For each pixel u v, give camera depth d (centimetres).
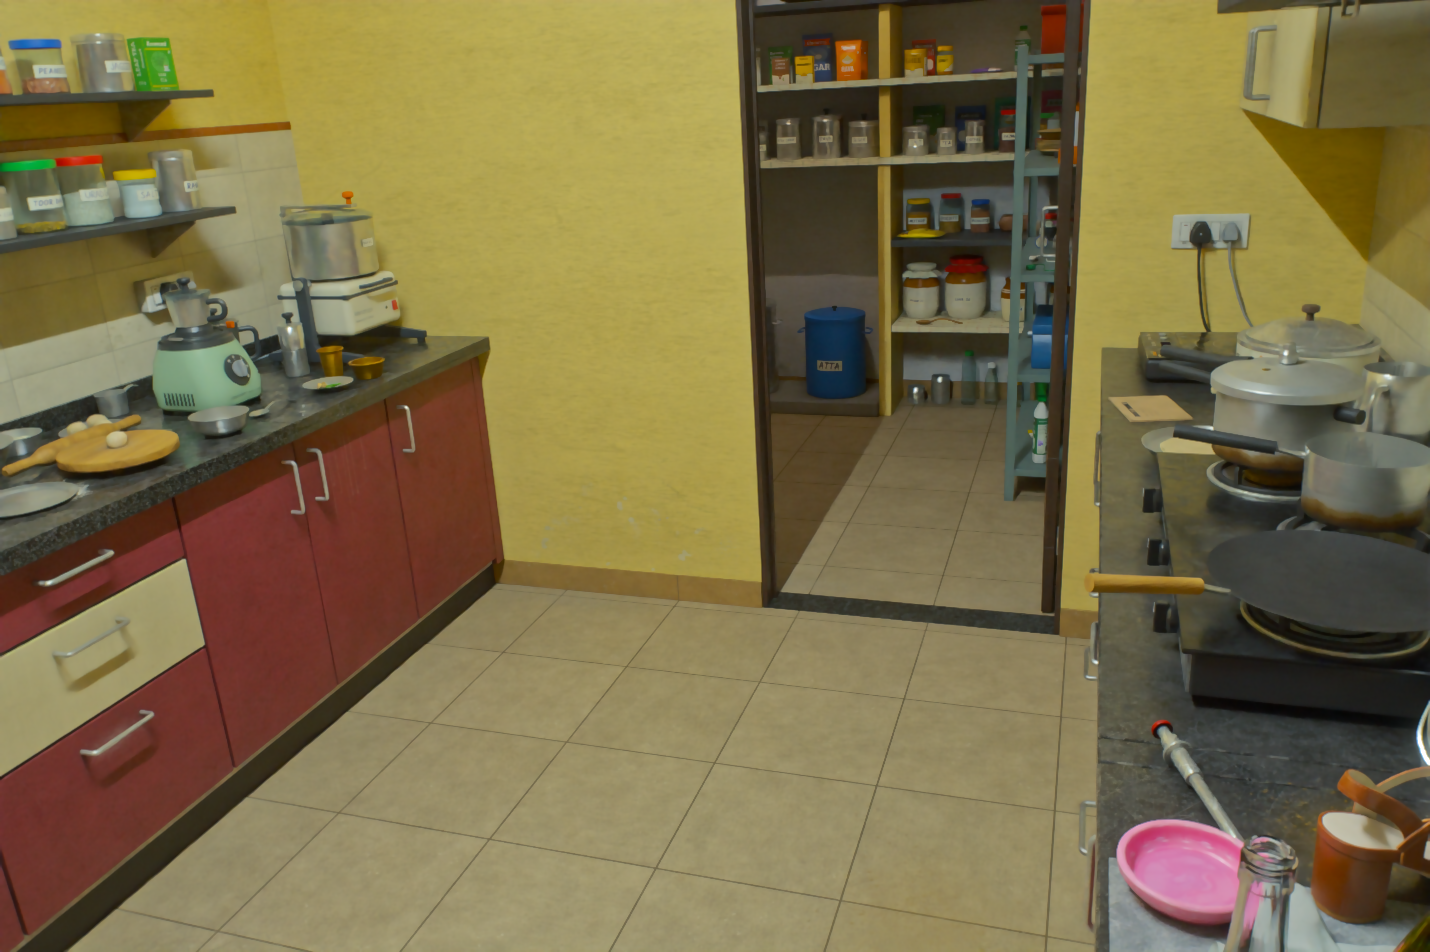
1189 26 264.4
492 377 355.5
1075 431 303.9
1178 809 110.9
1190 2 262.8
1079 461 306.3
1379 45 172.4
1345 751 118.5
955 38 513.4
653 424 343.2
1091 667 306.3
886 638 328.5
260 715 266.0
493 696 308.8
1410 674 118.6
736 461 338.6
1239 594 126.2
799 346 585.2
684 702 300.3
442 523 337.7
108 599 222.8
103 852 224.4
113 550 222.9
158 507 233.2
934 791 257.1
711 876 233.5
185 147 308.8
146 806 234.3
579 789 265.3
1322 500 145.4
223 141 322.1
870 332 546.7
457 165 335.1
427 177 339.5
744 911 223.1
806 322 550.2
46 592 208.9
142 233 296.4
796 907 223.4
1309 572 132.1
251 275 335.7
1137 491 193.8
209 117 317.4
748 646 328.4
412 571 324.0
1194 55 266.1
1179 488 172.6
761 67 544.6
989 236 510.5
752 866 235.8
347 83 337.5
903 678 306.1
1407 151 239.4
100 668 221.4
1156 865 101.9
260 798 268.7
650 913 224.0
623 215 324.0
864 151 512.4
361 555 300.3
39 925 211.1
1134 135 275.7
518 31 315.7
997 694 295.7
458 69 325.0
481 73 323.2
